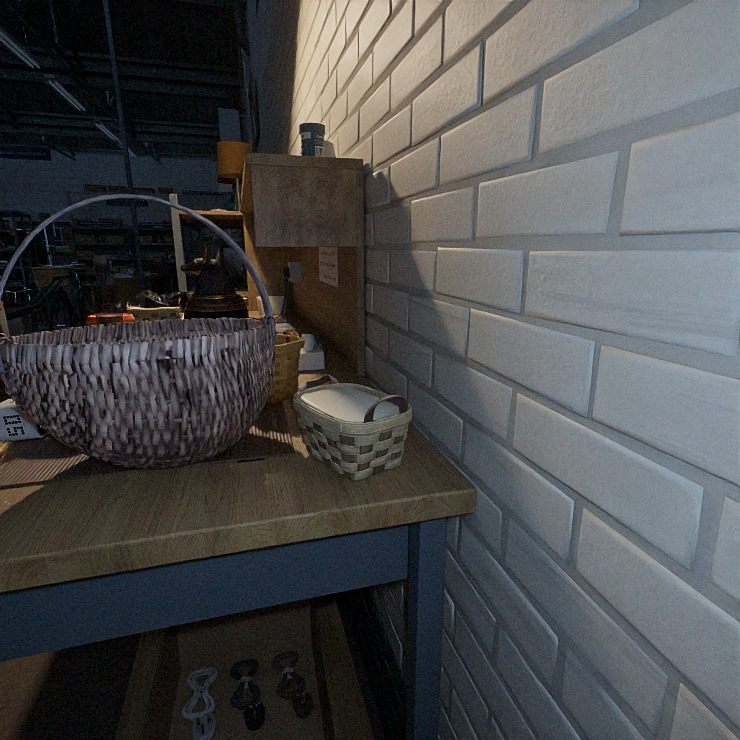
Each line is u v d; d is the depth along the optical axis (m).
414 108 0.718
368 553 0.655
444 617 0.745
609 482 0.379
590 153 0.379
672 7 0.304
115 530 0.505
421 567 0.634
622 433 0.365
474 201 0.566
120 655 1.418
